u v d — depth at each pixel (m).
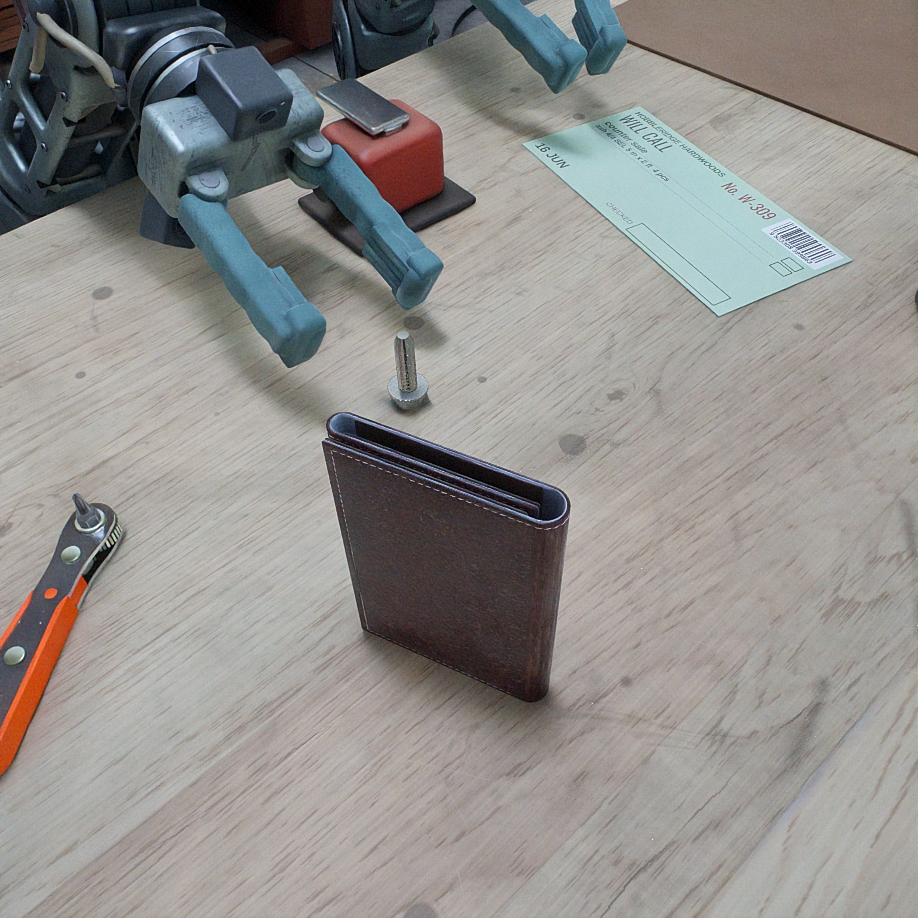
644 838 0.311
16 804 0.324
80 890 0.304
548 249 0.532
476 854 0.308
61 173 0.595
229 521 0.405
